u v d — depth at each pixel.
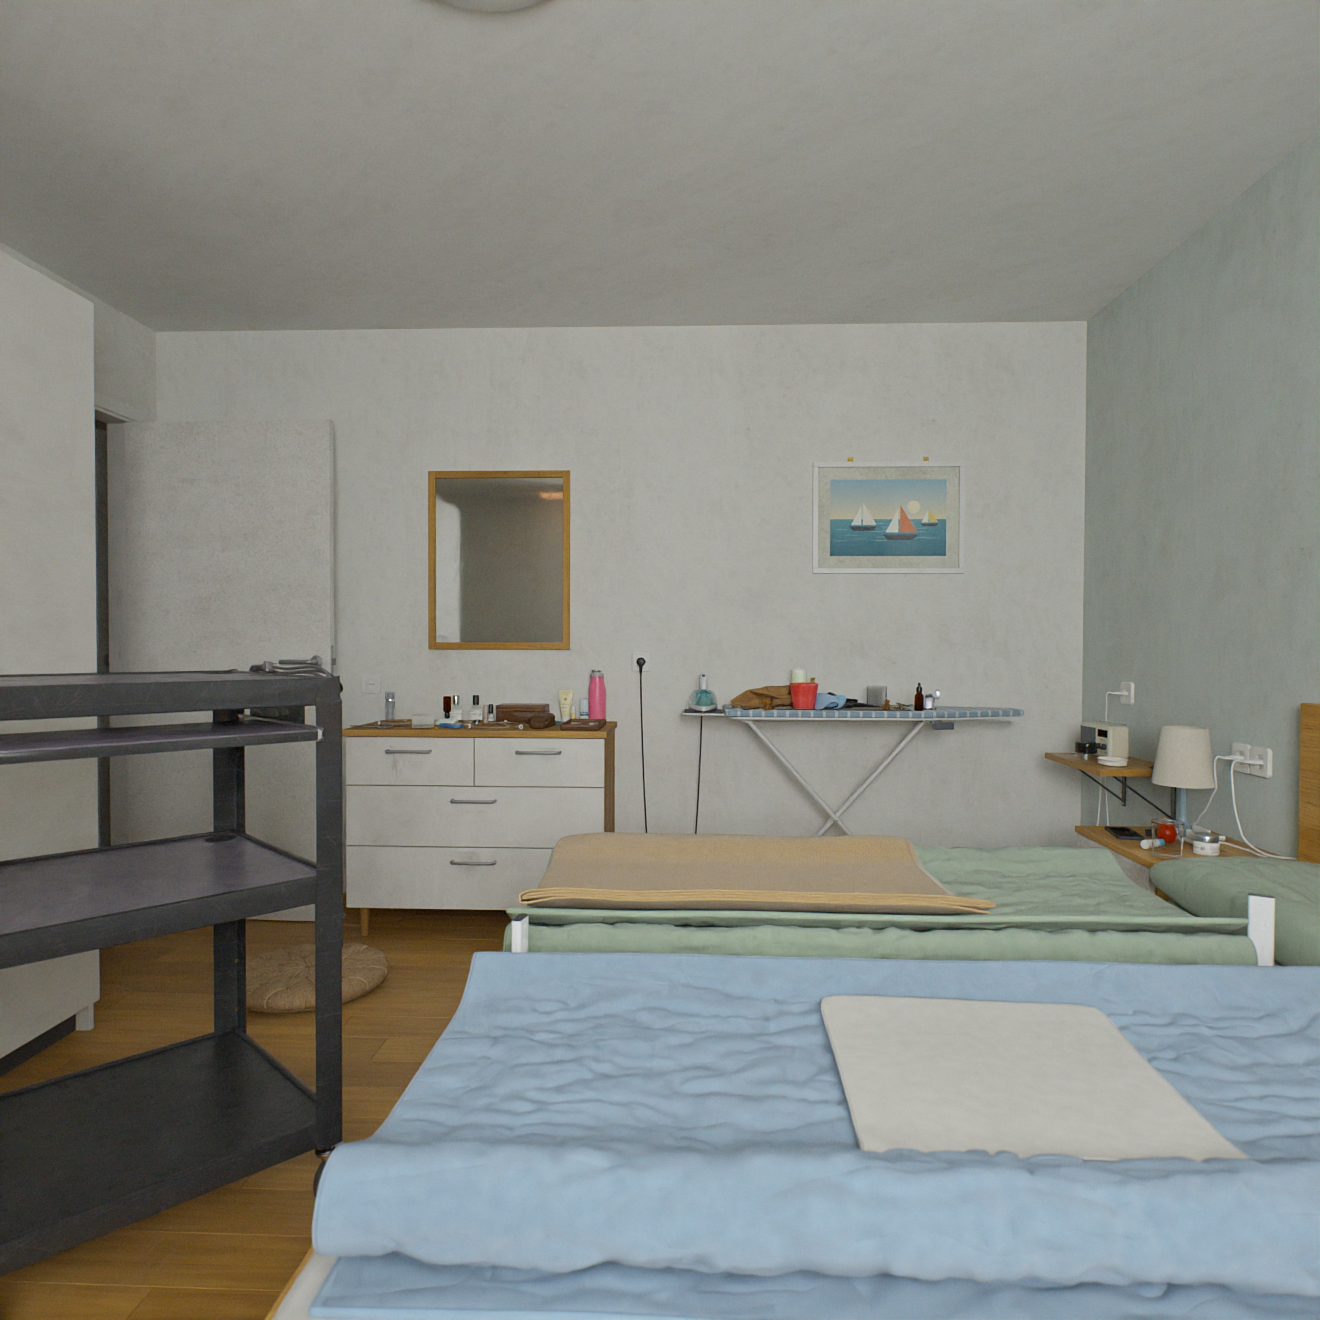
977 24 1.885
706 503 3.685
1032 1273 0.781
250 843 1.997
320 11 1.853
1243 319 2.573
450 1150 0.842
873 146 2.347
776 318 3.588
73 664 2.454
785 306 3.460
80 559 2.480
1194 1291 0.822
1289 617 2.368
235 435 3.528
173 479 3.551
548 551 3.705
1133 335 3.221
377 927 3.492
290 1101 1.790
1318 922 1.644
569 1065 1.100
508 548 3.711
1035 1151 0.892
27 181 2.541
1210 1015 1.260
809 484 3.666
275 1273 1.574
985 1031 1.179
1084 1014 1.228
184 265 3.103
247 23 1.889
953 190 2.573
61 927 1.400
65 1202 1.466
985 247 2.941
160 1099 1.796
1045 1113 0.975
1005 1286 0.832
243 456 3.527
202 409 3.766
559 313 3.542
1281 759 2.397
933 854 2.088
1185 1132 0.937
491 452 3.718
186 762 3.570
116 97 2.147
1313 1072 1.107
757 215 2.727
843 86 2.095
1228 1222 0.776
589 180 2.524
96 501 3.668
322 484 3.505
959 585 3.649
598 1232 0.790
